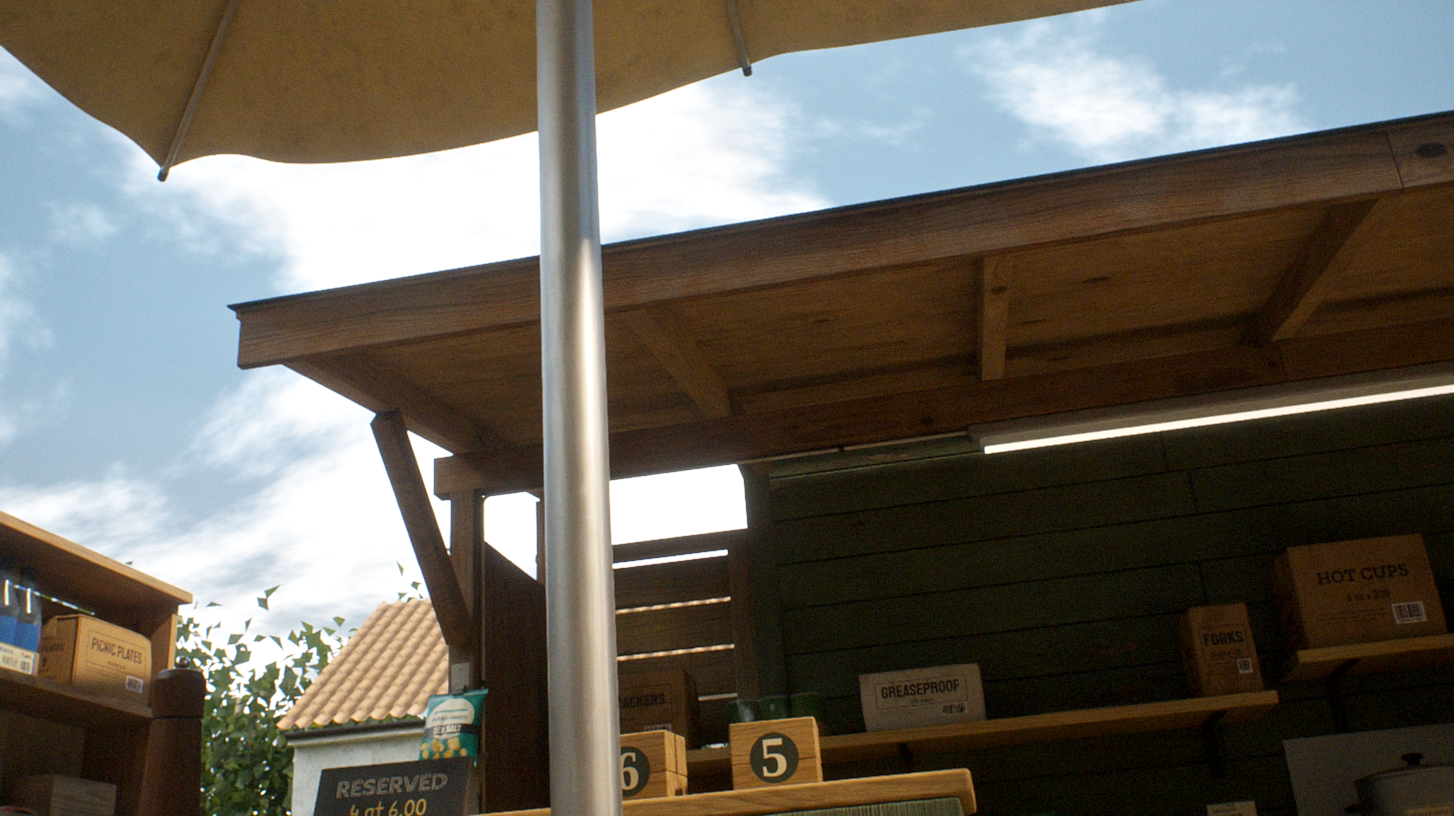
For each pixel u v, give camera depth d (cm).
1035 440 276.9
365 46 196.1
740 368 283.0
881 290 242.4
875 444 284.8
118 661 273.9
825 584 344.0
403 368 259.8
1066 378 279.5
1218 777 308.5
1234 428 338.8
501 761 295.0
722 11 199.1
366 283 219.6
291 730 2513.7
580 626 72.4
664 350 239.4
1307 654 291.6
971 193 206.1
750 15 200.0
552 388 78.2
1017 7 193.2
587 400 77.7
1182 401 273.2
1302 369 270.7
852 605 340.7
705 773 328.2
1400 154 195.0
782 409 289.1
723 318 249.2
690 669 347.7
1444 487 323.6
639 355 266.8
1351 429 333.1
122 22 187.3
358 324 218.3
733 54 205.6
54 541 253.5
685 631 351.7
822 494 353.0
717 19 199.9
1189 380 274.3
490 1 189.7
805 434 285.9
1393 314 291.9
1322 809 301.7
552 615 73.3
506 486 295.7
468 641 282.6
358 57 197.5
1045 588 333.0
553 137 84.6
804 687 335.3
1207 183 199.1
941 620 335.0
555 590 73.6
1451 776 262.7
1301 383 269.9
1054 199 202.9
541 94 86.6
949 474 348.4
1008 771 318.7
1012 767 318.9
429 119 203.7
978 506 343.9
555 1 88.6
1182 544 330.6
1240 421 339.2
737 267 208.9
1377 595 295.7
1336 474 329.6
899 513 347.2
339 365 238.3
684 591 355.8
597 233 83.2
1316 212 224.8
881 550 344.5
